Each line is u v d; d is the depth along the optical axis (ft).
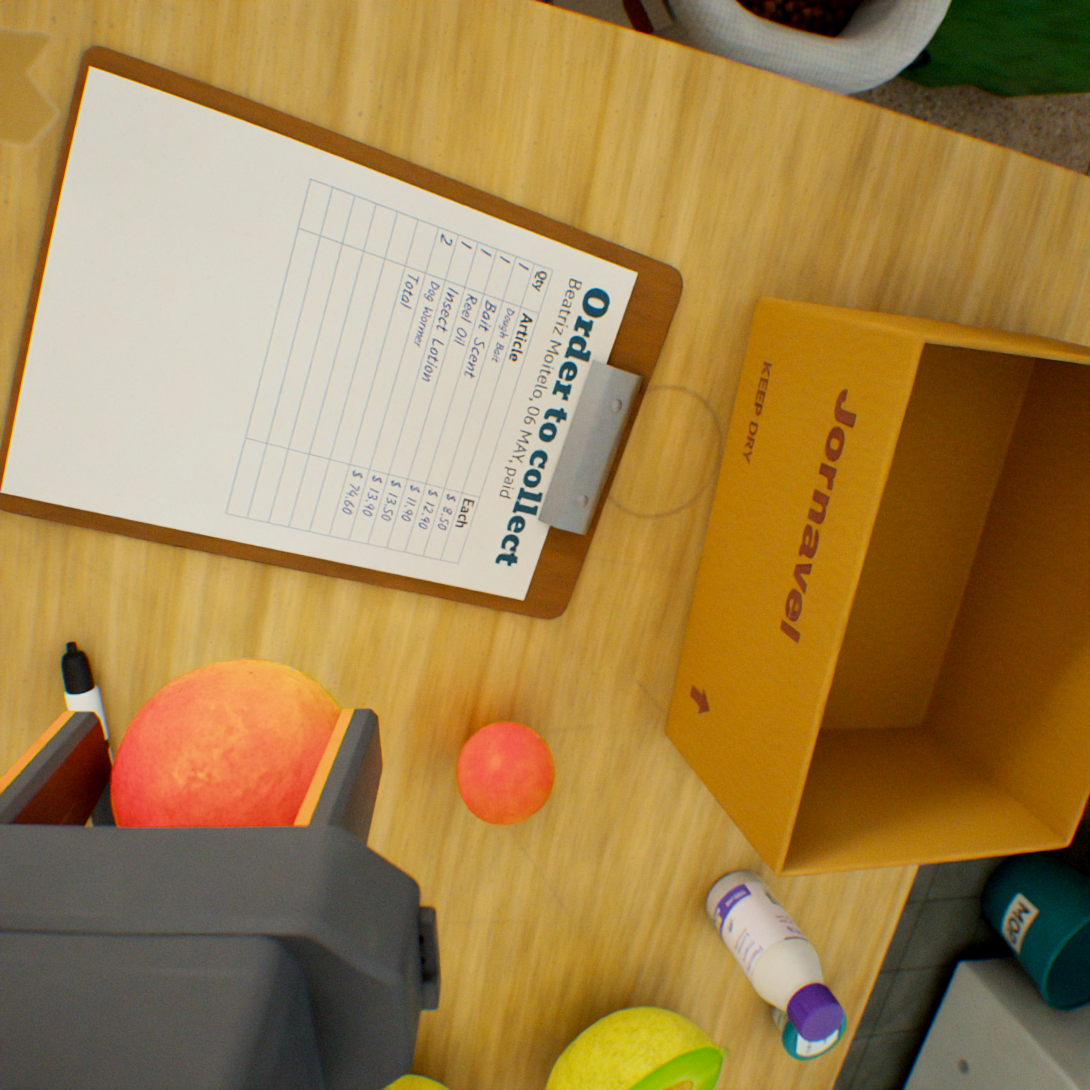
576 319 1.737
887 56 2.661
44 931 0.527
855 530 1.537
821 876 2.484
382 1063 0.577
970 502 2.182
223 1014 0.483
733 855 2.359
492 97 1.576
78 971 0.505
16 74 1.360
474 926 2.180
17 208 1.422
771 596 1.759
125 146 1.427
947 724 2.298
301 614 1.786
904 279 1.939
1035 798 2.044
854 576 1.539
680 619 2.063
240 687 0.779
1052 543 2.028
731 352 1.874
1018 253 2.003
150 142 1.436
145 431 1.577
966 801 2.065
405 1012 0.564
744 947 2.206
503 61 1.562
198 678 0.792
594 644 2.016
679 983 2.458
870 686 2.286
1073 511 1.980
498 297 1.679
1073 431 1.986
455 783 2.028
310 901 0.541
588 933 2.298
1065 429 2.006
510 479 1.807
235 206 1.502
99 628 1.680
